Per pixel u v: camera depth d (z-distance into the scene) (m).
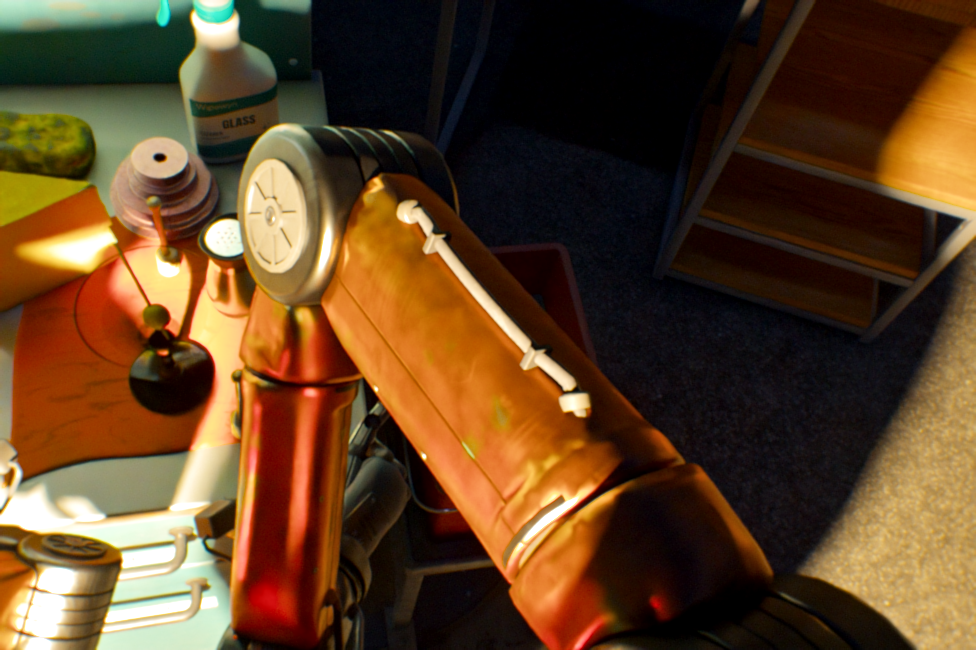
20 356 0.921
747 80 2.207
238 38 0.949
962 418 2.129
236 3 1.033
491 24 2.566
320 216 0.493
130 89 1.100
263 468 0.579
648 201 2.330
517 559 0.407
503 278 0.472
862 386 2.139
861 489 2.013
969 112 1.913
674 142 2.436
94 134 1.063
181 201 0.990
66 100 1.081
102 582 0.686
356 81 2.407
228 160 1.056
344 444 0.610
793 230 2.003
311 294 0.512
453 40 2.520
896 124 1.875
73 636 0.679
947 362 2.198
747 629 0.360
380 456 0.763
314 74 1.147
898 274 2.005
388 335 0.470
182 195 0.991
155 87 1.106
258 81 0.984
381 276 0.473
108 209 1.017
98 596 0.686
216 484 0.883
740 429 2.047
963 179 1.822
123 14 1.023
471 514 0.434
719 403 2.073
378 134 0.540
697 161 2.326
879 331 2.152
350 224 0.493
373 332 0.479
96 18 1.023
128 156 1.054
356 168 0.506
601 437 0.399
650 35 2.618
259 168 0.528
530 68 2.504
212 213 1.024
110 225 0.941
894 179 1.806
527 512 0.396
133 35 1.047
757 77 1.708
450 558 1.316
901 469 2.048
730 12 2.700
